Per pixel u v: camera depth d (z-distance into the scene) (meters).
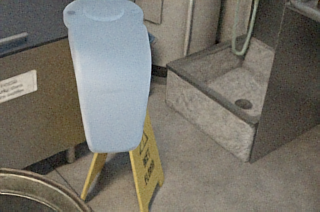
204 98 2.604
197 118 2.705
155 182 2.280
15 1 1.863
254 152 2.498
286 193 2.390
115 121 0.356
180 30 2.859
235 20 2.886
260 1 2.929
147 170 2.177
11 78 1.932
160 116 2.798
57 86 2.096
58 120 2.192
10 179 0.711
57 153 2.507
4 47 1.830
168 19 2.824
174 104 2.825
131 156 2.012
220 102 2.515
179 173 2.450
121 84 0.345
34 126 2.122
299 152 2.631
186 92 2.704
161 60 2.979
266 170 2.507
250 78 3.080
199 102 2.647
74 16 0.406
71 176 2.387
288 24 2.127
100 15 0.405
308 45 2.321
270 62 2.976
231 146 2.564
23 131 2.098
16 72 1.933
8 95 1.961
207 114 2.628
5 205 0.735
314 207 2.330
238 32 3.150
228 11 3.157
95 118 0.352
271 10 2.889
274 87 2.311
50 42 1.962
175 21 2.826
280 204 2.331
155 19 2.827
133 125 0.360
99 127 0.356
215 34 3.069
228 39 3.238
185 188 2.373
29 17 1.888
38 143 2.183
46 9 1.926
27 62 1.943
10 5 1.851
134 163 2.030
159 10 2.785
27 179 0.709
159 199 2.308
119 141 0.365
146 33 0.377
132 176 2.413
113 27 0.378
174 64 2.755
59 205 0.694
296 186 2.431
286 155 2.606
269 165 2.537
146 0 2.800
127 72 0.345
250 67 3.114
